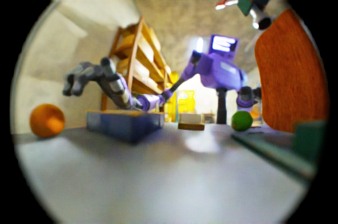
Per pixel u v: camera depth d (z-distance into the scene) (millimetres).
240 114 188
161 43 1897
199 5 829
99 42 541
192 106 8322
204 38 1613
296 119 88
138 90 1138
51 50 185
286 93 119
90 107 572
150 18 1147
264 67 188
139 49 730
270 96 180
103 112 123
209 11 906
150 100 531
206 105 3456
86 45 430
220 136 163
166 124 336
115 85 183
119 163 66
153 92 1261
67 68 337
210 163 72
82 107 499
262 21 60
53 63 229
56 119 73
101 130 124
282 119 134
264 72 193
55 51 214
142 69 872
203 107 3488
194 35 1566
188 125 236
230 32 1250
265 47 159
